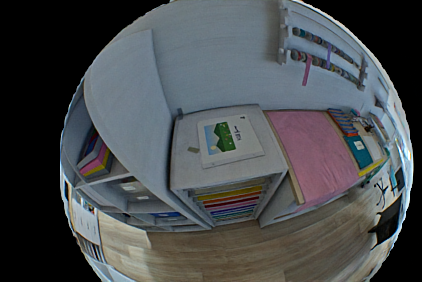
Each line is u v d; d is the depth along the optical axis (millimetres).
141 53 207
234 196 742
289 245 1127
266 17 236
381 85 316
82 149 221
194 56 393
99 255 603
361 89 476
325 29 184
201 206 790
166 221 892
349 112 767
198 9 157
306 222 1235
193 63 421
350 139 610
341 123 652
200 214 765
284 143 591
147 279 817
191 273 976
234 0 121
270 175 568
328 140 609
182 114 626
